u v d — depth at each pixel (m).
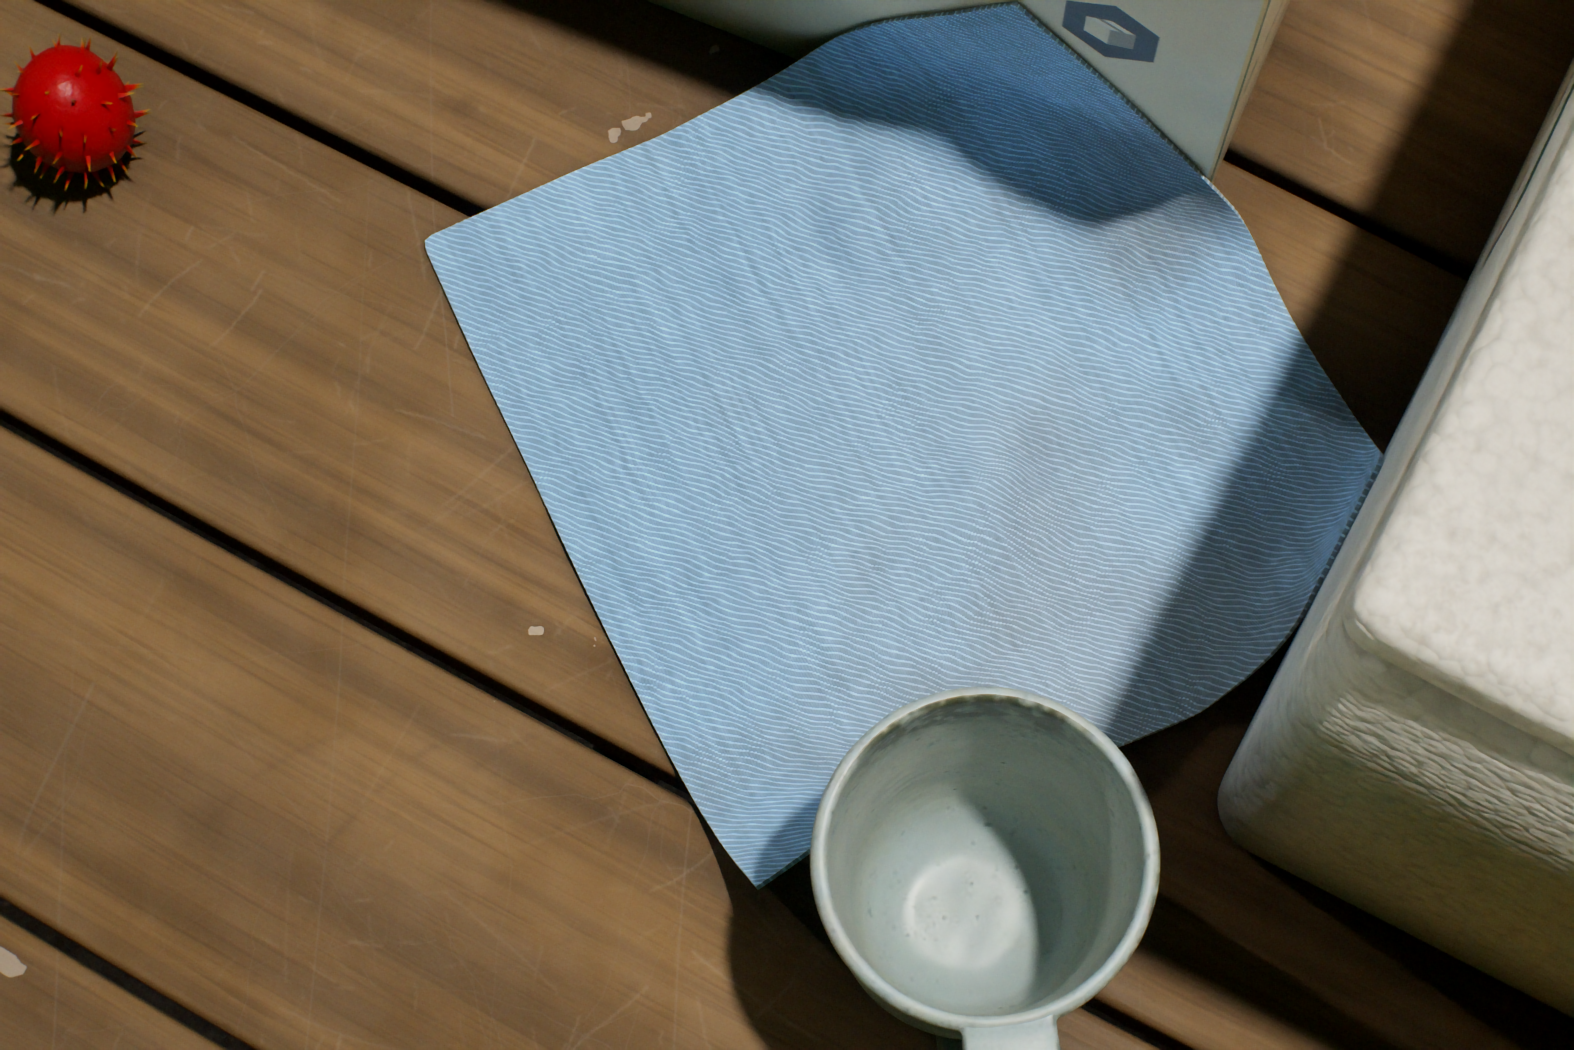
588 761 0.808
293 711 0.813
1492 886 0.696
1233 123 0.825
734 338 0.845
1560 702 0.566
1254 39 0.737
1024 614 0.814
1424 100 0.870
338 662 0.818
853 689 0.812
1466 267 0.855
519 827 0.802
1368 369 0.843
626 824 0.802
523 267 0.853
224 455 0.837
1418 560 0.575
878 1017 0.785
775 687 0.812
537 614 0.822
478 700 0.814
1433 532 0.577
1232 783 0.766
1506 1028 0.782
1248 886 0.795
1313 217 0.858
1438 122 0.868
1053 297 0.847
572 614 0.821
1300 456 0.832
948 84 0.831
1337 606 0.614
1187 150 0.815
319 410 0.841
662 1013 0.786
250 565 0.828
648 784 0.806
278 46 0.879
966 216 0.850
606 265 0.852
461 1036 0.784
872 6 0.817
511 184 0.863
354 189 0.863
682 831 0.802
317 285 0.854
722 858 0.799
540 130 0.869
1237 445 0.833
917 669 0.813
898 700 0.811
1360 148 0.865
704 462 0.833
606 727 0.811
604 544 0.825
